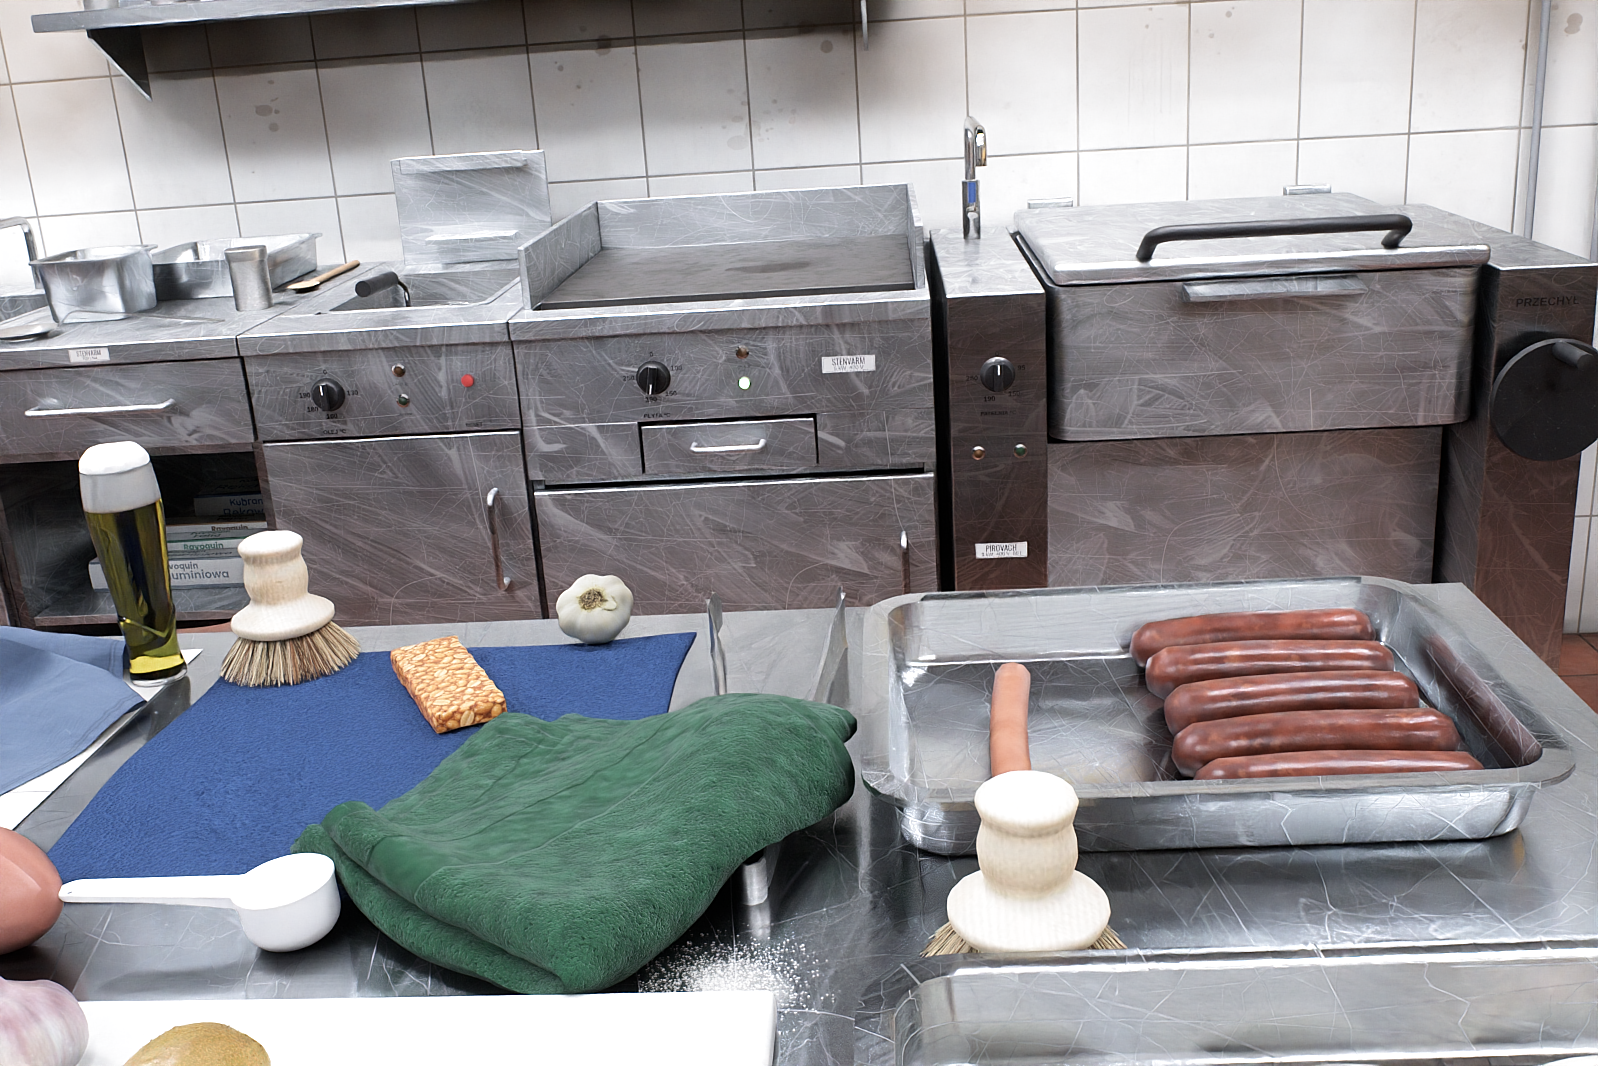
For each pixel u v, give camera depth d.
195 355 2.213
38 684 0.939
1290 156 2.794
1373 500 2.347
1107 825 0.694
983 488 2.229
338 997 0.634
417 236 2.784
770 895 0.689
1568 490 2.183
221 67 2.840
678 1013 0.585
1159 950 0.561
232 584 2.487
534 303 2.268
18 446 2.286
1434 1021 0.548
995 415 2.192
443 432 2.390
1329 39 2.724
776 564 2.283
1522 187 2.789
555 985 0.608
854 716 0.862
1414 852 0.688
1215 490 2.355
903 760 0.796
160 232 2.949
